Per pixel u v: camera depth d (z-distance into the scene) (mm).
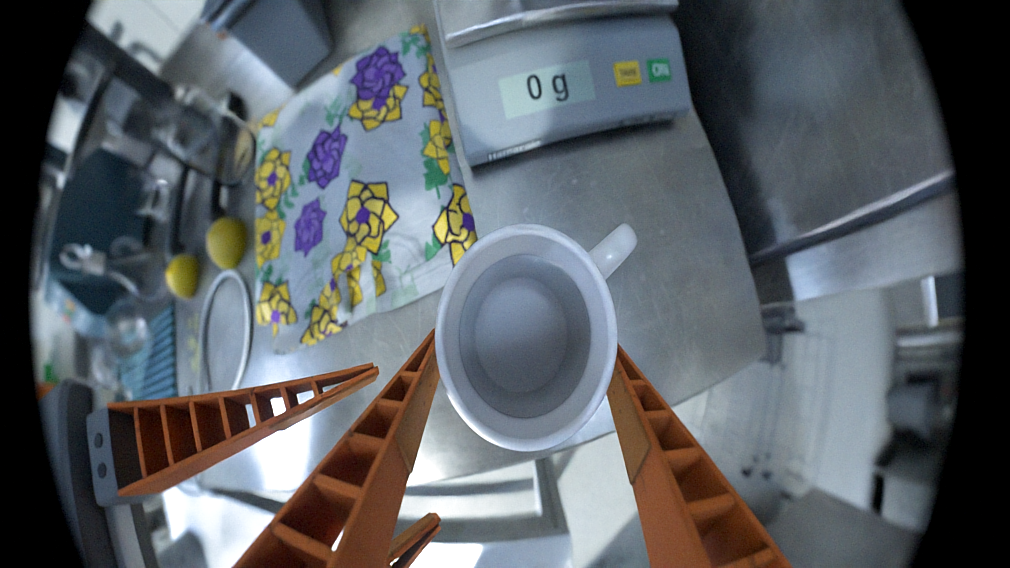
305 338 214
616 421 73
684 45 219
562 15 165
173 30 203
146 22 154
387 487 51
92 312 166
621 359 83
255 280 235
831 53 78
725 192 199
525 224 84
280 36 204
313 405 79
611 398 78
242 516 336
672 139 210
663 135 212
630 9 162
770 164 162
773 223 173
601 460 994
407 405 65
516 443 76
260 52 199
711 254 194
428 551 308
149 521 899
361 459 57
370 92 234
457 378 86
